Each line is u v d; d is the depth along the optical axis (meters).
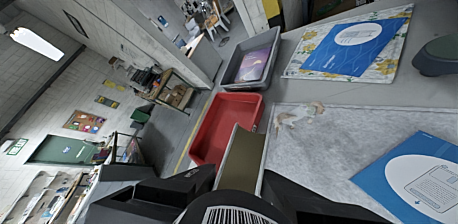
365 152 0.205
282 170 0.275
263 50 0.532
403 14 0.257
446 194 0.133
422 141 0.162
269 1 0.606
